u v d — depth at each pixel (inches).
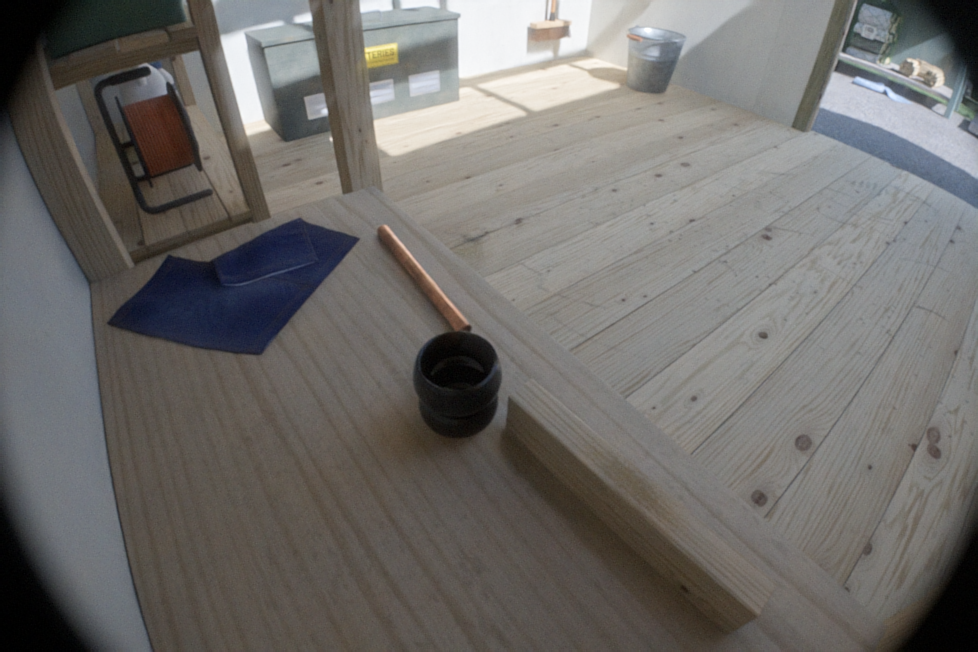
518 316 26.96
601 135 67.32
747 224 49.84
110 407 21.15
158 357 23.74
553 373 23.81
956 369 34.17
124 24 27.74
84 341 22.86
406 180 55.03
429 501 18.60
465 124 68.97
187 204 39.71
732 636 14.87
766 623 15.12
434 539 17.47
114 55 26.73
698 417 30.78
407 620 15.28
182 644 13.98
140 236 35.86
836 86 101.73
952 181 64.89
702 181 57.27
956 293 42.12
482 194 52.91
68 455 15.35
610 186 55.28
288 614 15.15
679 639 14.88
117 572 14.60
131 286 28.08
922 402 31.67
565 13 94.36
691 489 19.19
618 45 96.24
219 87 32.22
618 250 45.23
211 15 29.22
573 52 101.85
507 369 23.93
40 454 13.17
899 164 67.42
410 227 33.78
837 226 50.66
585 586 16.29
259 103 68.42
